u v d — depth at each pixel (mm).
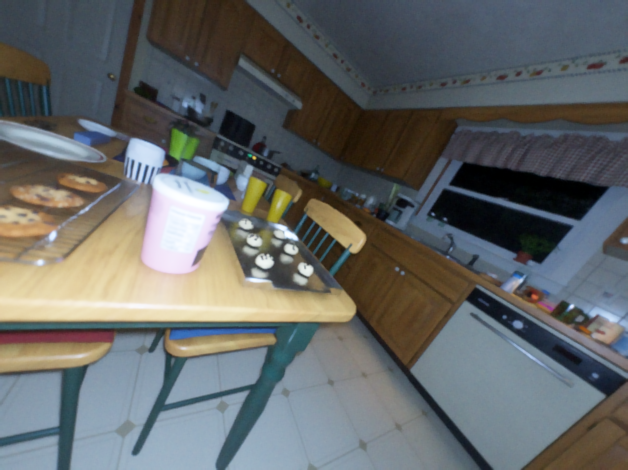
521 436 1065
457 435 1316
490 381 1194
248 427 654
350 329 1846
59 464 564
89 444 650
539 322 1104
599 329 1146
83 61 2057
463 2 1463
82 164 552
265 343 724
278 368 594
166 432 748
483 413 1187
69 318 243
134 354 916
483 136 2017
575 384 977
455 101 2009
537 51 1530
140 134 1949
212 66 2162
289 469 813
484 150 1977
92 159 562
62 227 305
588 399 944
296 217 3100
